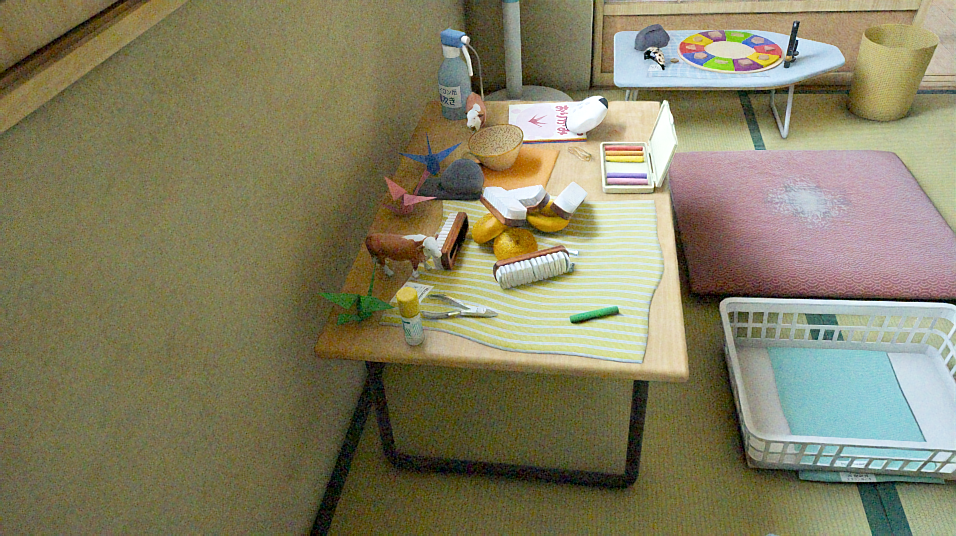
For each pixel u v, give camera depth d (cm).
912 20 207.5
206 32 77.5
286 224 100.0
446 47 139.7
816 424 121.9
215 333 82.2
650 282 103.1
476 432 127.0
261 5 89.8
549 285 104.4
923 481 112.0
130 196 66.1
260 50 90.0
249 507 92.6
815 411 124.1
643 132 138.6
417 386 136.8
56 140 56.7
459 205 122.9
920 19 205.8
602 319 97.8
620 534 109.6
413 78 164.7
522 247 106.9
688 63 192.0
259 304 92.9
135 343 67.8
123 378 66.2
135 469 68.6
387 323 100.4
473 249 112.7
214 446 83.1
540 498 115.5
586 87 233.9
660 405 128.7
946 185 176.1
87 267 60.8
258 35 89.3
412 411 132.0
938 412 122.4
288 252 101.0
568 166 130.7
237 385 88.0
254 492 93.9
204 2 76.9
